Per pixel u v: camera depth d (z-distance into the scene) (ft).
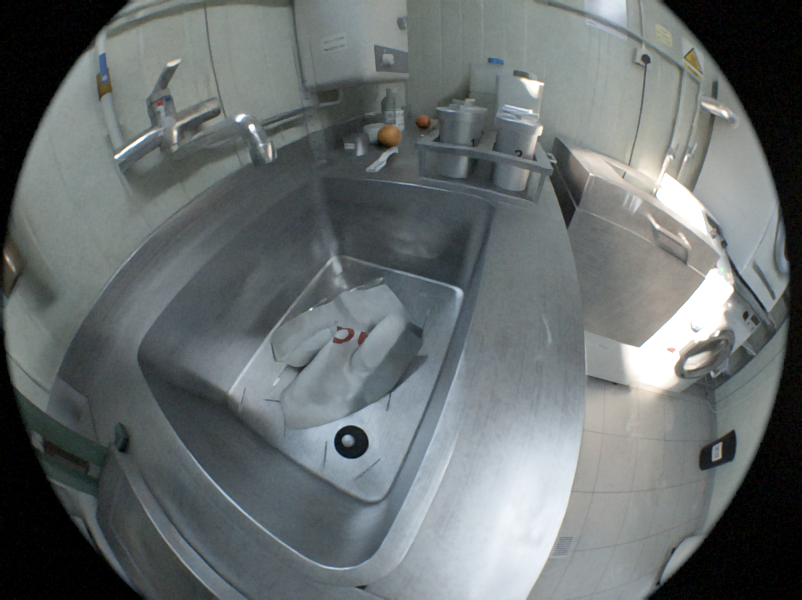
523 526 0.302
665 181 1.564
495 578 0.217
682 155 1.244
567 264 0.828
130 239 0.711
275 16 0.743
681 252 1.041
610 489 1.661
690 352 1.477
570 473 0.361
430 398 1.206
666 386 2.247
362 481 0.928
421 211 1.407
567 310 0.681
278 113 1.356
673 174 1.579
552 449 0.415
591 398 2.737
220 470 0.445
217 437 0.654
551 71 1.794
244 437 0.876
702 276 0.938
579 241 1.659
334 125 1.842
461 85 2.574
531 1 1.006
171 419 0.481
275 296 1.508
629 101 1.390
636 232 1.279
